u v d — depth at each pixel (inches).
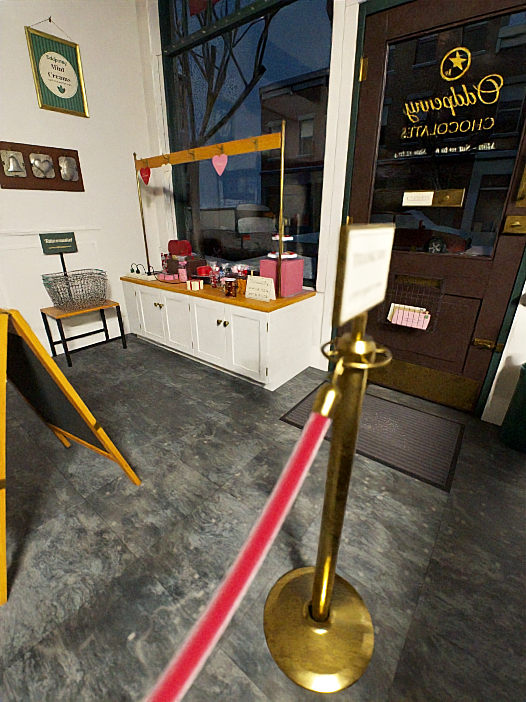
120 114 101.92
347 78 66.60
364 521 47.40
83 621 34.85
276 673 30.89
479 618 35.10
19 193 86.35
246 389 84.18
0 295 88.76
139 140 109.08
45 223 93.24
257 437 65.84
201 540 44.51
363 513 48.71
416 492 52.41
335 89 68.77
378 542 44.21
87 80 91.97
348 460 24.37
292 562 41.64
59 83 86.61
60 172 92.33
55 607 36.06
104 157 101.56
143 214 117.33
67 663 31.22
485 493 51.97
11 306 91.56
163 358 102.31
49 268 97.12
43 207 91.78
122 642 33.12
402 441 64.24
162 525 46.65
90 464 58.12
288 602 36.10
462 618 35.17
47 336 100.51
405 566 40.98
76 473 55.98
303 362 93.75
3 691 28.85
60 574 39.64
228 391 83.17
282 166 69.03
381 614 35.80
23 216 88.46
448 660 31.59
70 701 28.49
